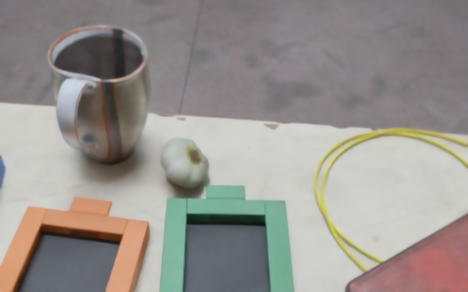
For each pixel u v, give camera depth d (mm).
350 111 1821
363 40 2064
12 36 2134
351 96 1868
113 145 500
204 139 557
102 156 518
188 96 1888
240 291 441
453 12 2165
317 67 1970
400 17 2152
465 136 551
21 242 459
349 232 481
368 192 509
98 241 475
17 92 1922
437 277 336
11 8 2258
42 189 521
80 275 454
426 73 1934
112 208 504
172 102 1870
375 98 1858
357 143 549
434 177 518
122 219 471
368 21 2141
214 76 1952
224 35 2105
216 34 2110
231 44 2068
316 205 501
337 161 534
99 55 513
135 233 462
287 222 466
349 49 2032
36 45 2093
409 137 552
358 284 335
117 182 524
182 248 452
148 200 509
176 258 446
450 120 1783
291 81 1925
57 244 474
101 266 459
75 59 505
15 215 502
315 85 1908
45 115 586
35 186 523
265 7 2219
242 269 454
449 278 336
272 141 553
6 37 2131
